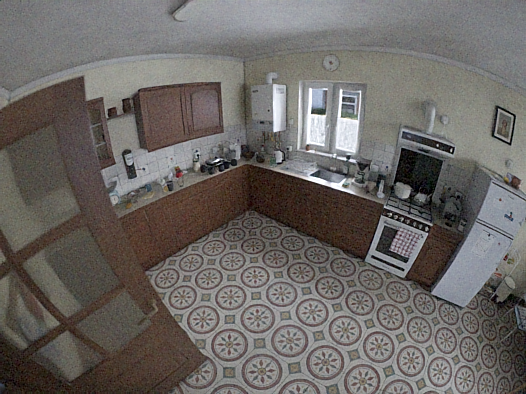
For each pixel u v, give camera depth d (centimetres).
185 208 241.2
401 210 183.8
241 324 174.4
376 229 222.5
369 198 201.5
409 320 157.0
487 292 148.8
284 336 162.8
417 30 83.1
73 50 73.0
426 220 165.7
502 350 70.5
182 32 129.6
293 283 218.9
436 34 74.1
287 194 279.7
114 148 190.8
